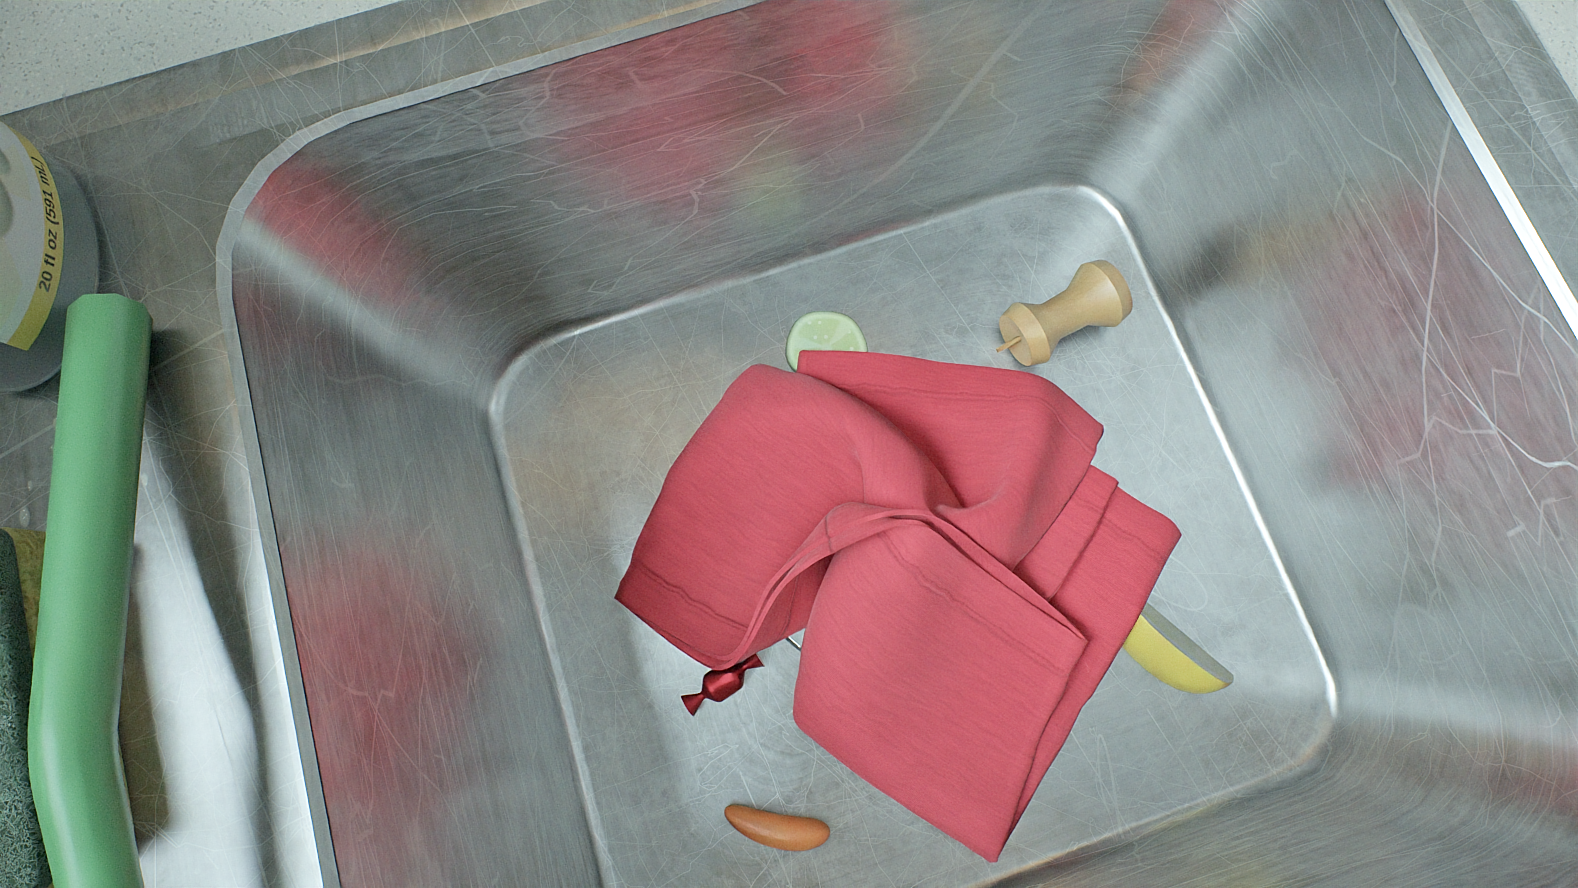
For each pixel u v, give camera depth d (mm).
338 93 280
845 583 388
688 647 412
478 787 315
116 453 226
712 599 423
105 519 216
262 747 233
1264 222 371
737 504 429
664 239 410
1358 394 348
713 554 429
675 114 328
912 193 447
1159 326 459
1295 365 379
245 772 232
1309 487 393
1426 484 329
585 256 402
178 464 252
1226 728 412
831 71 334
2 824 199
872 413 411
